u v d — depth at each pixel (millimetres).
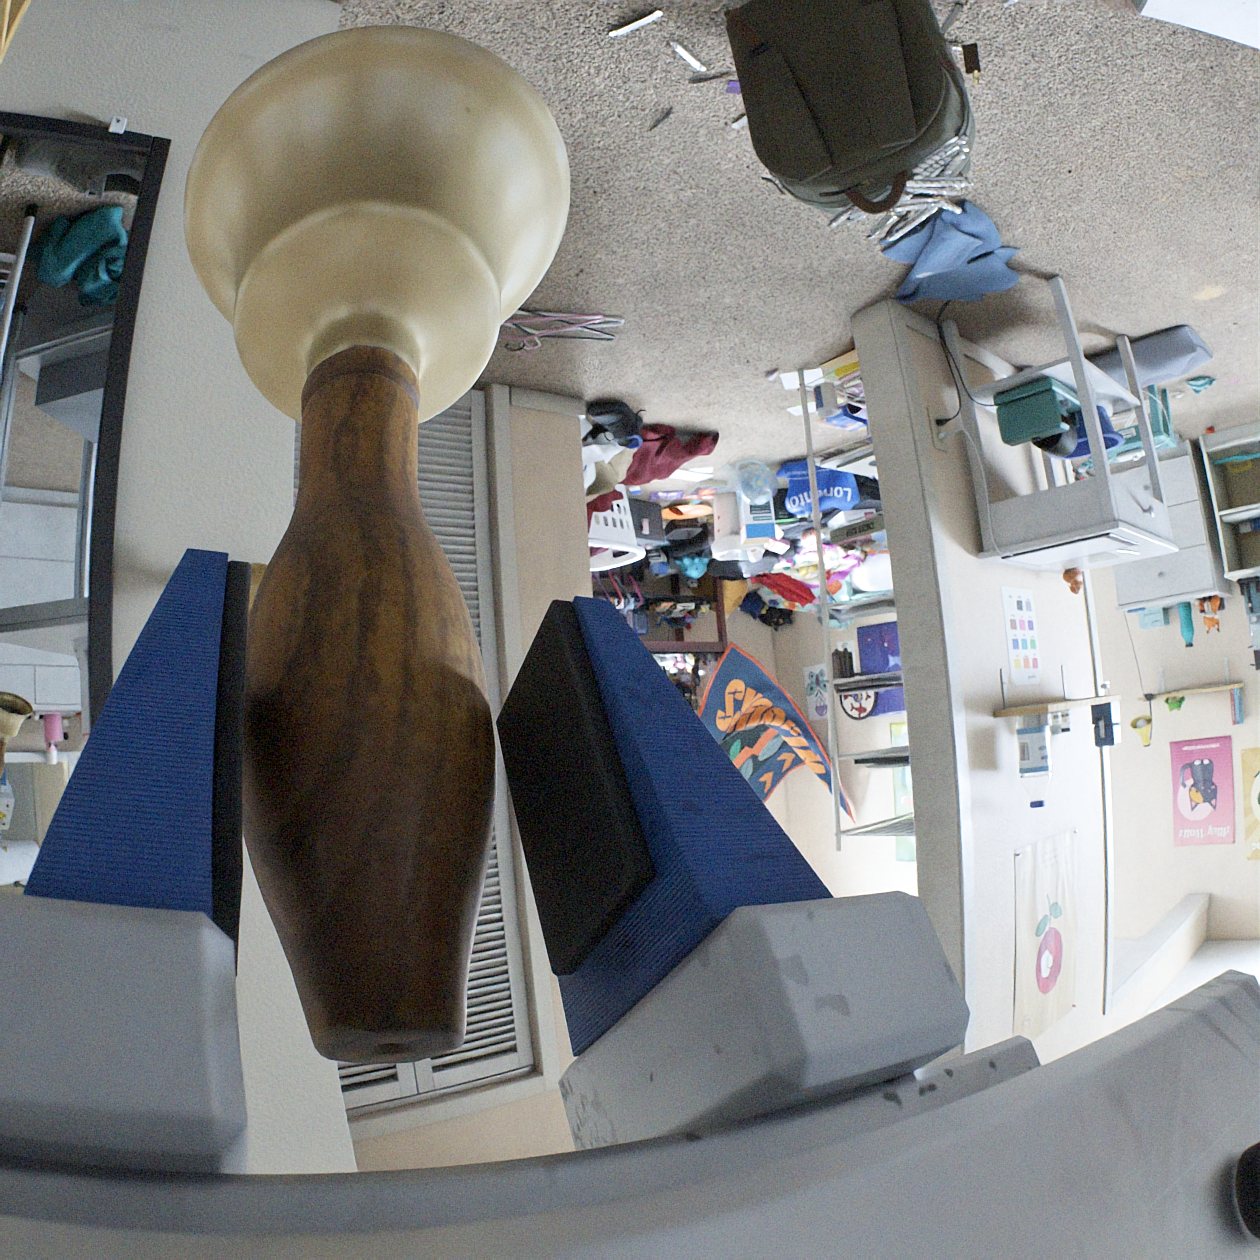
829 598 4992
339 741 67
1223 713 3511
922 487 2078
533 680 76
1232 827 3429
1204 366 2481
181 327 803
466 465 2513
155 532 770
